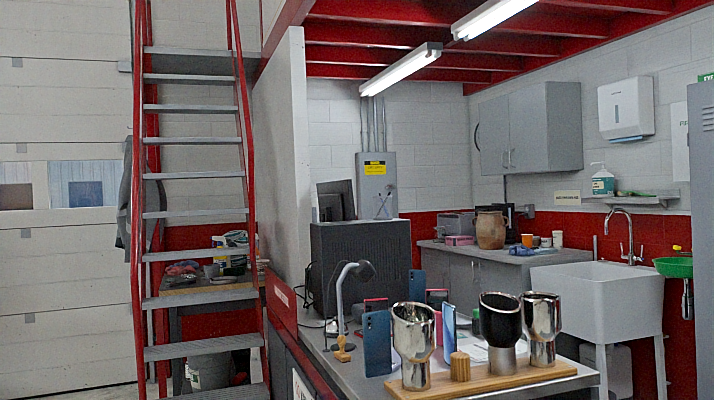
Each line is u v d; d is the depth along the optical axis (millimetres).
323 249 1842
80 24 3619
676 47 2707
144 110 3036
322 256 1840
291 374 1892
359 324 1765
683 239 2717
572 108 3346
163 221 3330
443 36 3138
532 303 1212
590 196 3333
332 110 4285
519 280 3177
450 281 4029
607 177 3060
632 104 2836
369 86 3975
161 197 3327
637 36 2935
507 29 2825
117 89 3694
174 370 2763
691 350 2701
